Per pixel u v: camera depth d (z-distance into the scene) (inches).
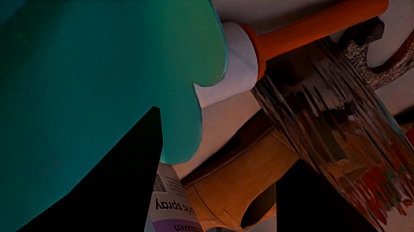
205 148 16.99
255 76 10.61
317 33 11.88
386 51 17.21
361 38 13.98
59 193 6.82
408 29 16.52
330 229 3.09
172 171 14.51
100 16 6.83
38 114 7.44
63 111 7.26
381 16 14.82
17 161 7.17
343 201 3.28
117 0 6.31
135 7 5.85
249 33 10.65
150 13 5.50
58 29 7.60
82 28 7.25
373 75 17.56
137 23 5.93
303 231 3.35
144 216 2.02
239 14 11.42
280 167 15.53
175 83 5.45
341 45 14.78
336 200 3.24
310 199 3.39
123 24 6.31
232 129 16.70
